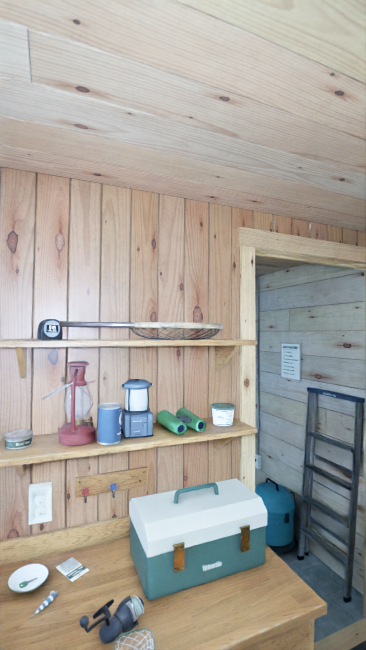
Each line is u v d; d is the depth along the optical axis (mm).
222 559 929
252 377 1345
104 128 827
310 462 2330
